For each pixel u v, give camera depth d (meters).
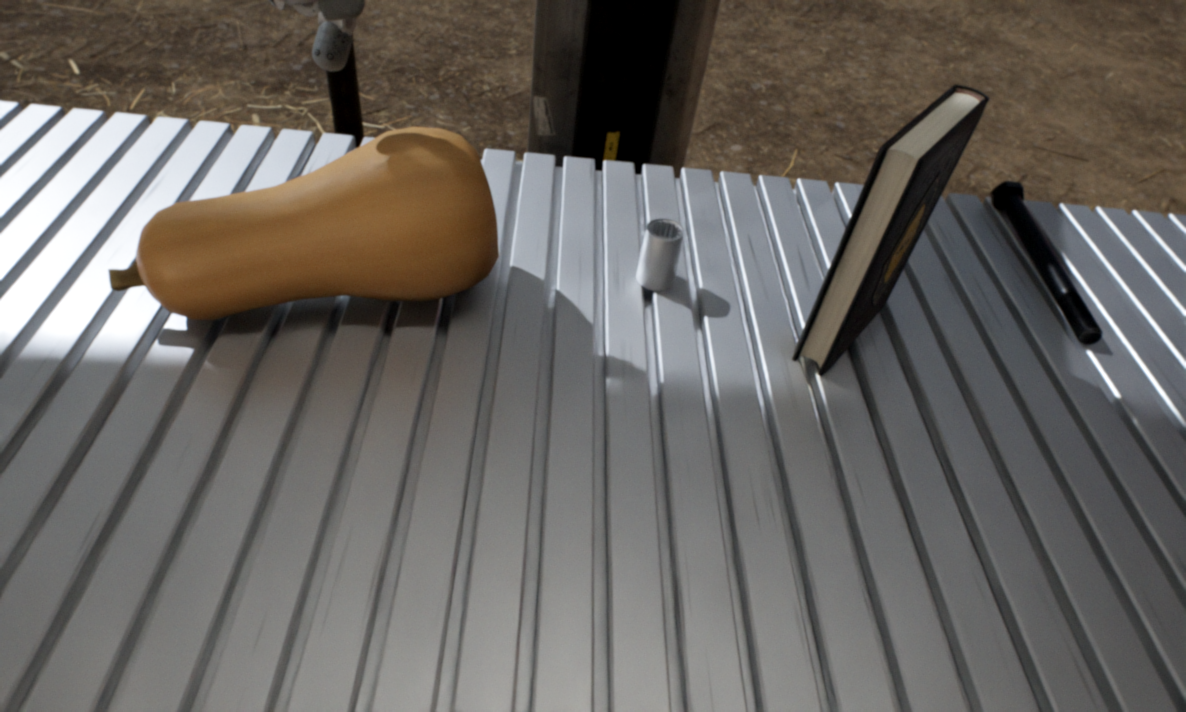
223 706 0.336
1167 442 0.511
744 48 2.723
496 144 2.082
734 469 0.459
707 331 0.547
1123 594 0.428
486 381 0.507
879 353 0.547
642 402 0.491
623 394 0.494
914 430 0.496
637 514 0.429
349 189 0.458
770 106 2.412
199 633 0.358
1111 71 2.907
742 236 0.635
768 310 0.570
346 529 0.404
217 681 0.343
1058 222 0.701
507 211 0.633
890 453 0.486
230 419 0.456
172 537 0.393
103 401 0.450
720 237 0.631
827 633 0.389
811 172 2.140
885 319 0.589
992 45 2.974
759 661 0.375
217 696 0.339
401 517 0.426
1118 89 2.787
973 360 0.551
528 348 0.516
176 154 0.640
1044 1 3.437
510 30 2.636
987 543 0.439
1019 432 0.504
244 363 0.481
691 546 0.418
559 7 1.151
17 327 0.484
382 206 0.454
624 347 0.526
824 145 2.259
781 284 0.613
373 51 2.415
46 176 0.605
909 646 0.388
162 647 0.352
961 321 0.582
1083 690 0.380
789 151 2.214
